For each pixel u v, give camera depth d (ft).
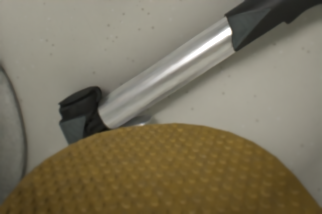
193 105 0.748
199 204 0.265
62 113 0.698
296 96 0.717
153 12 0.740
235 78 0.730
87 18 0.761
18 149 0.795
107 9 0.753
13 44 0.791
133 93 0.672
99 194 0.288
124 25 0.751
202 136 0.381
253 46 0.718
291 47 0.708
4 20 0.788
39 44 0.782
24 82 0.797
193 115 0.750
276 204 0.257
